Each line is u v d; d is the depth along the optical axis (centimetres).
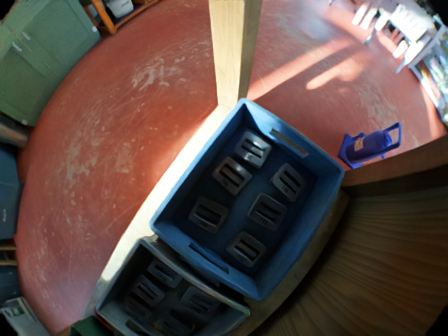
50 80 62.5
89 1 44.1
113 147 61.3
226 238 35.0
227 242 34.8
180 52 70.7
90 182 58.6
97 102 67.2
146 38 76.1
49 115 70.0
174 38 73.9
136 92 66.5
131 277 33.1
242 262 31.5
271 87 64.2
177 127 61.6
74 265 50.3
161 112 63.4
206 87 65.0
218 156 38.8
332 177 30.1
